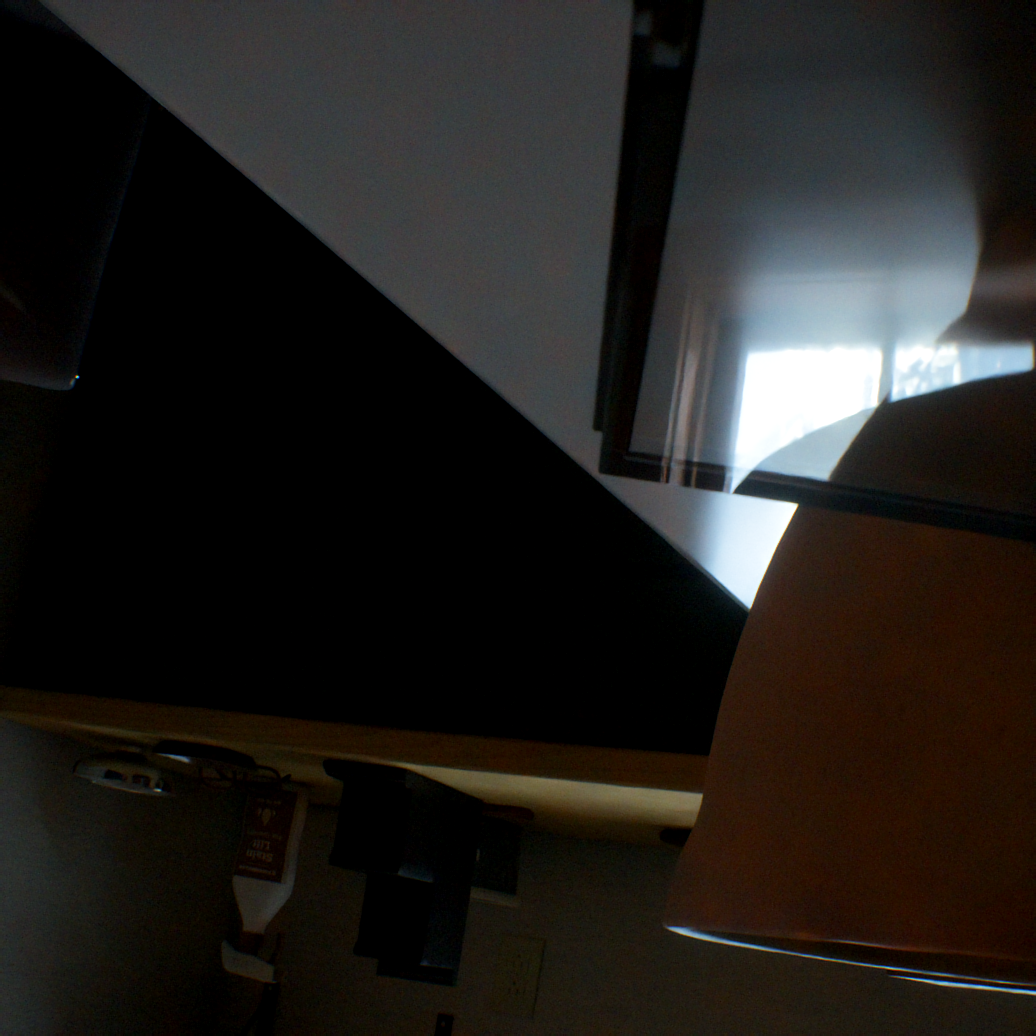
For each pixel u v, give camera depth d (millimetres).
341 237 265
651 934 2131
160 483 1954
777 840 159
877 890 143
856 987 1984
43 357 1189
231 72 216
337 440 1849
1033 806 135
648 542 1627
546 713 1617
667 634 1586
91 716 1869
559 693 1618
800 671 168
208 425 1948
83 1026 2126
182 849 2327
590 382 312
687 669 1564
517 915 2228
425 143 229
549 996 2167
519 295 277
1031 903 130
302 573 1811
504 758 1607
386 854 1699
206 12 202
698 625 1574
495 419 1769
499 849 2057
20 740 2018
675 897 183
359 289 1908
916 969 256
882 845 145
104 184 1218
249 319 1974
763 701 175
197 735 1789
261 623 1815
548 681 1628
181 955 2325
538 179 234
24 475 2016
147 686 1887
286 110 225
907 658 152
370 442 1827
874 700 154
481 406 1783
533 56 201
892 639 155
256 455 1897
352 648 1748
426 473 1780
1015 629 143
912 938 138
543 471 1720
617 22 190
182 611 1828
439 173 237
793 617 175
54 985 2074
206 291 2025
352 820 1726
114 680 1913
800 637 171
